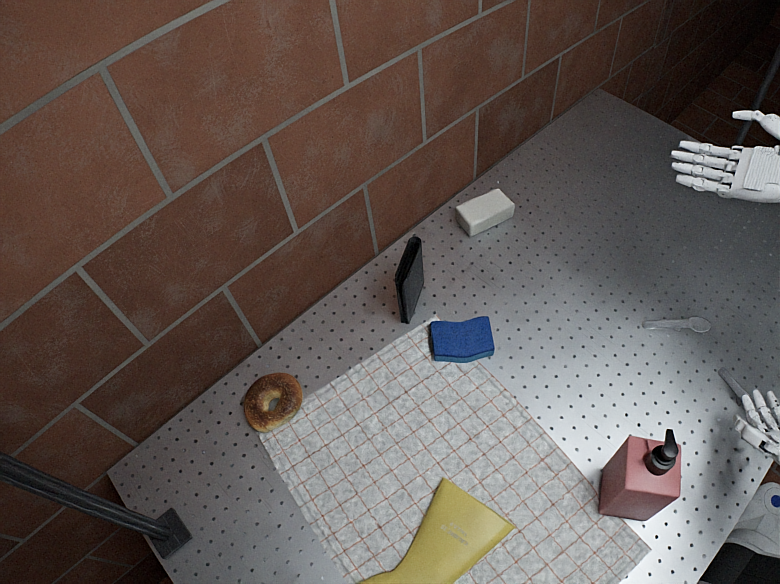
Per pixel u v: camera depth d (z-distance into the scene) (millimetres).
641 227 990
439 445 778
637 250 958
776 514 948
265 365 885
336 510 732
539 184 1076
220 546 712
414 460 767
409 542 697
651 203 1024
